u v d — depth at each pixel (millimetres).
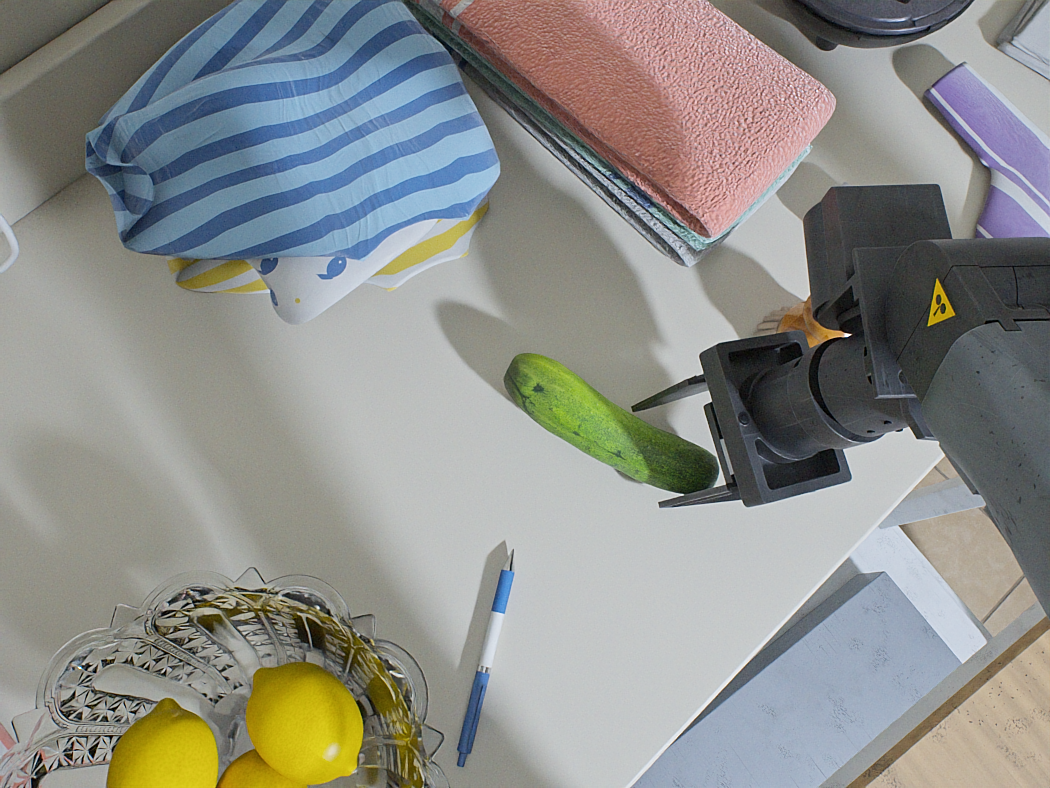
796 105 559
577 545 562
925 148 651
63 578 555
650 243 627
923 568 1306
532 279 618
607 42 579
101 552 560
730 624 548
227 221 541
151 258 622
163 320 608
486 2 589
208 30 551
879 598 1195
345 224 550
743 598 552
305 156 551
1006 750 499
